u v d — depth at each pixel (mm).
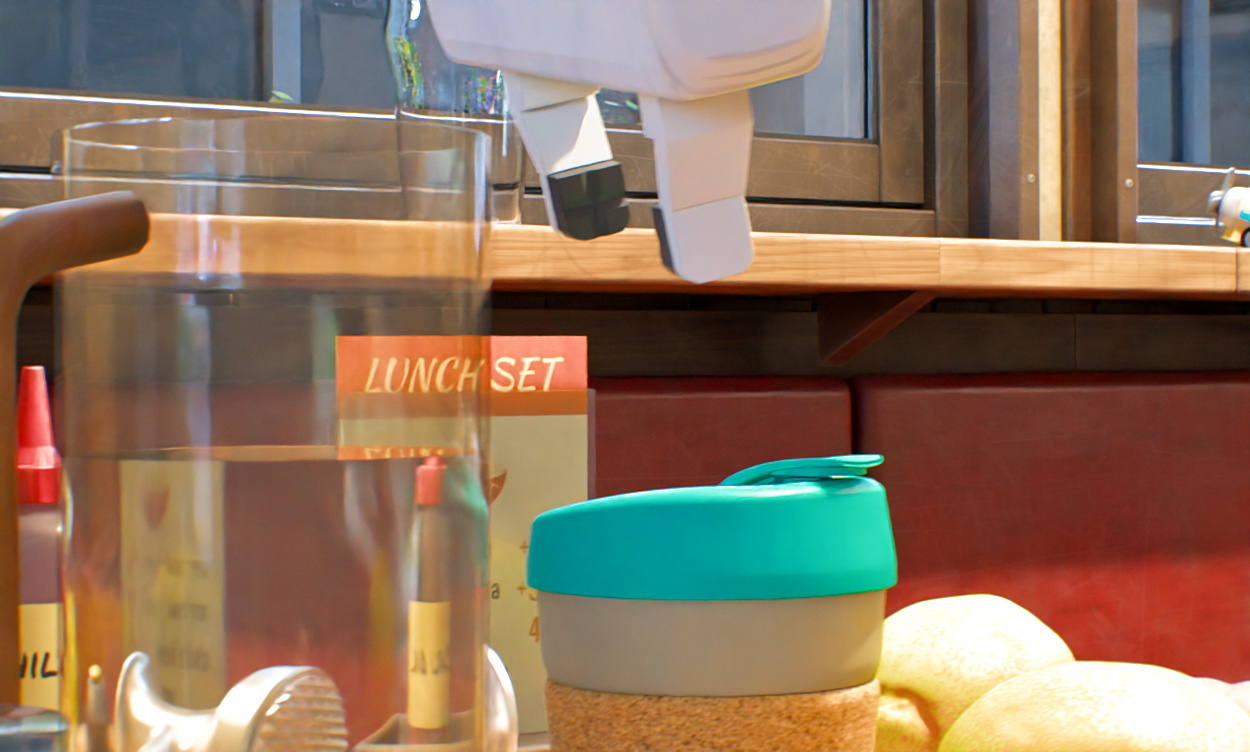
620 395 1548
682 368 1620
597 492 1536
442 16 708
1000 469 1734
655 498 630
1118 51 1840
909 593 1684
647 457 1559
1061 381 1772
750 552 626
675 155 584
